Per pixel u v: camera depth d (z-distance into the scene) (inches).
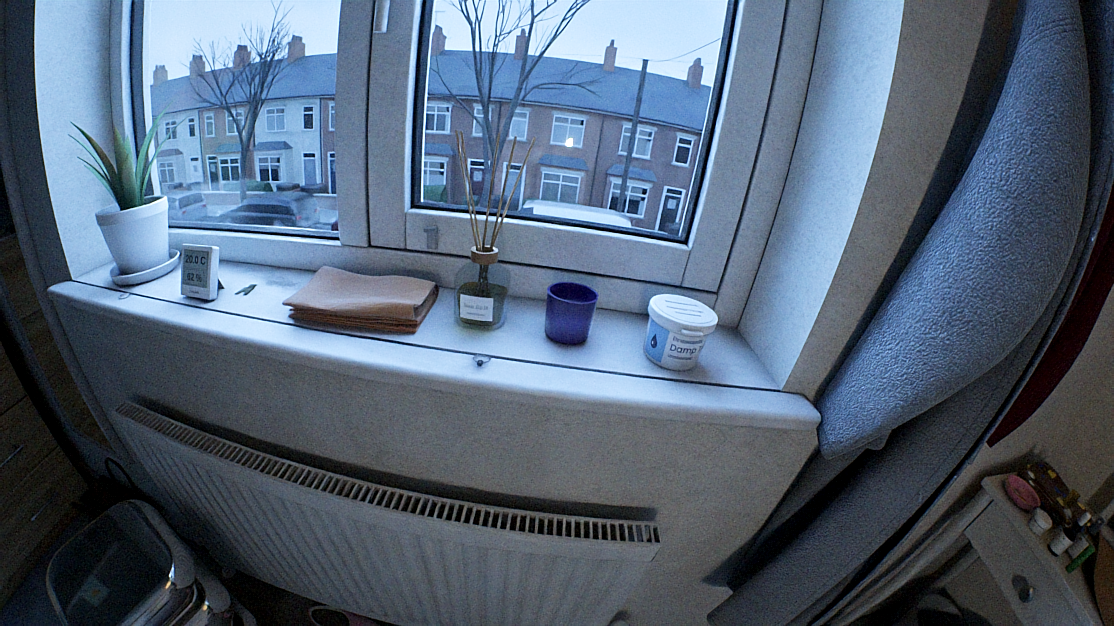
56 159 12.12
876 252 12.84
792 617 16.85
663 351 16.42
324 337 15.25
